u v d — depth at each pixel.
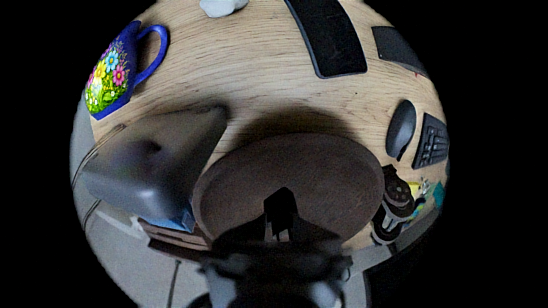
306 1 0.083
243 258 0.065
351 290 0.292
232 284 0.058
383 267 0.188
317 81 0.148
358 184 0.172
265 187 0.217
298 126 0.180
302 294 0.053
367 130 0.176
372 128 0.173
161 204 0.060
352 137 0.183
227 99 0.164
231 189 0.195
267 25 0.114
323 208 0.232
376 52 0.112
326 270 0.056
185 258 0.283
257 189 0.218
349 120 0.171
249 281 0.057
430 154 0.166
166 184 0.060
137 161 0.067
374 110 0.159
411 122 0.130
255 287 0.056
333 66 0.129
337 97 0.156
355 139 0.185
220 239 0.080
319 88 0.153
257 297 0.052
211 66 0.142
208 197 0.168
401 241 0.374
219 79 0.151
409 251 0.177
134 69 0.105
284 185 0.215
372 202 0.162
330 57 0.123
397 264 0.170
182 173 0.073
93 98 0.065
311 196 0.226
